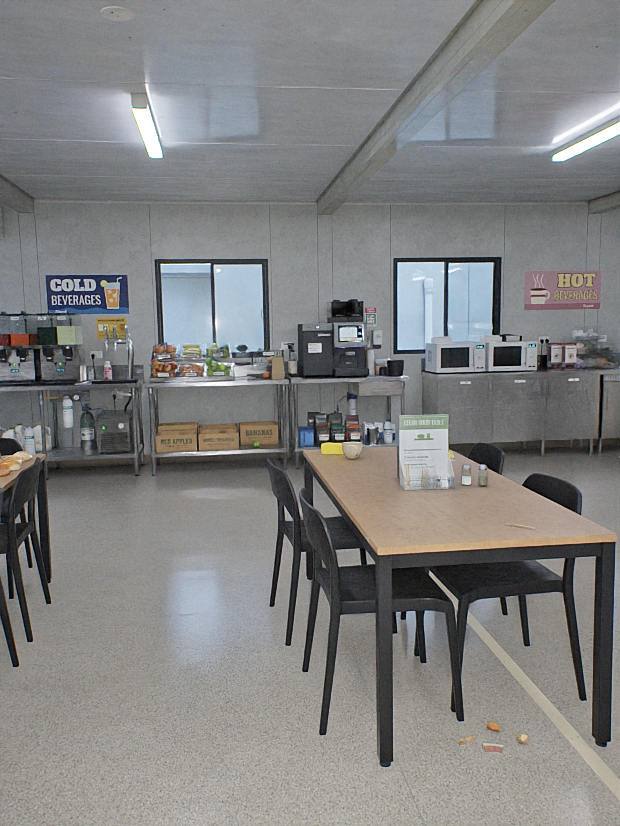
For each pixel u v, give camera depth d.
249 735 2.555
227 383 6.961
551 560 4.349
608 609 2.402
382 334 7.792
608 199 7.521
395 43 3.344
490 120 4.645
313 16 3.038
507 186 6.925
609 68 3.755
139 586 4.030
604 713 2.445
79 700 2.820
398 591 2.658
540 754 2.423
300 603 3.739
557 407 7.543
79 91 3.951
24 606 3.333
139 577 4.174
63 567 4.378
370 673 2.985
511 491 2.977
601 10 3.057
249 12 2.991
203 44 3.317
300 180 6.431
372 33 3.224
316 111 4.368
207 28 3.143
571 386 7.536
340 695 2.814
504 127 4.819
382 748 2.349
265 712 2.702
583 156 5.740
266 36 3.236
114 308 7.393
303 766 2.373
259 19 3.059
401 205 7.654
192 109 4.291
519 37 3.314
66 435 7.488
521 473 6.825
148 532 5.081
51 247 7.252
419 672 2.988
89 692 2.879
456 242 7.777
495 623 3.458
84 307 7.354
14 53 3.410
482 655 3.131
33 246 7.228
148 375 7.523
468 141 5.168
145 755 2.453
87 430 7.255
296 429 7.135
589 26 3.216
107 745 2.516
